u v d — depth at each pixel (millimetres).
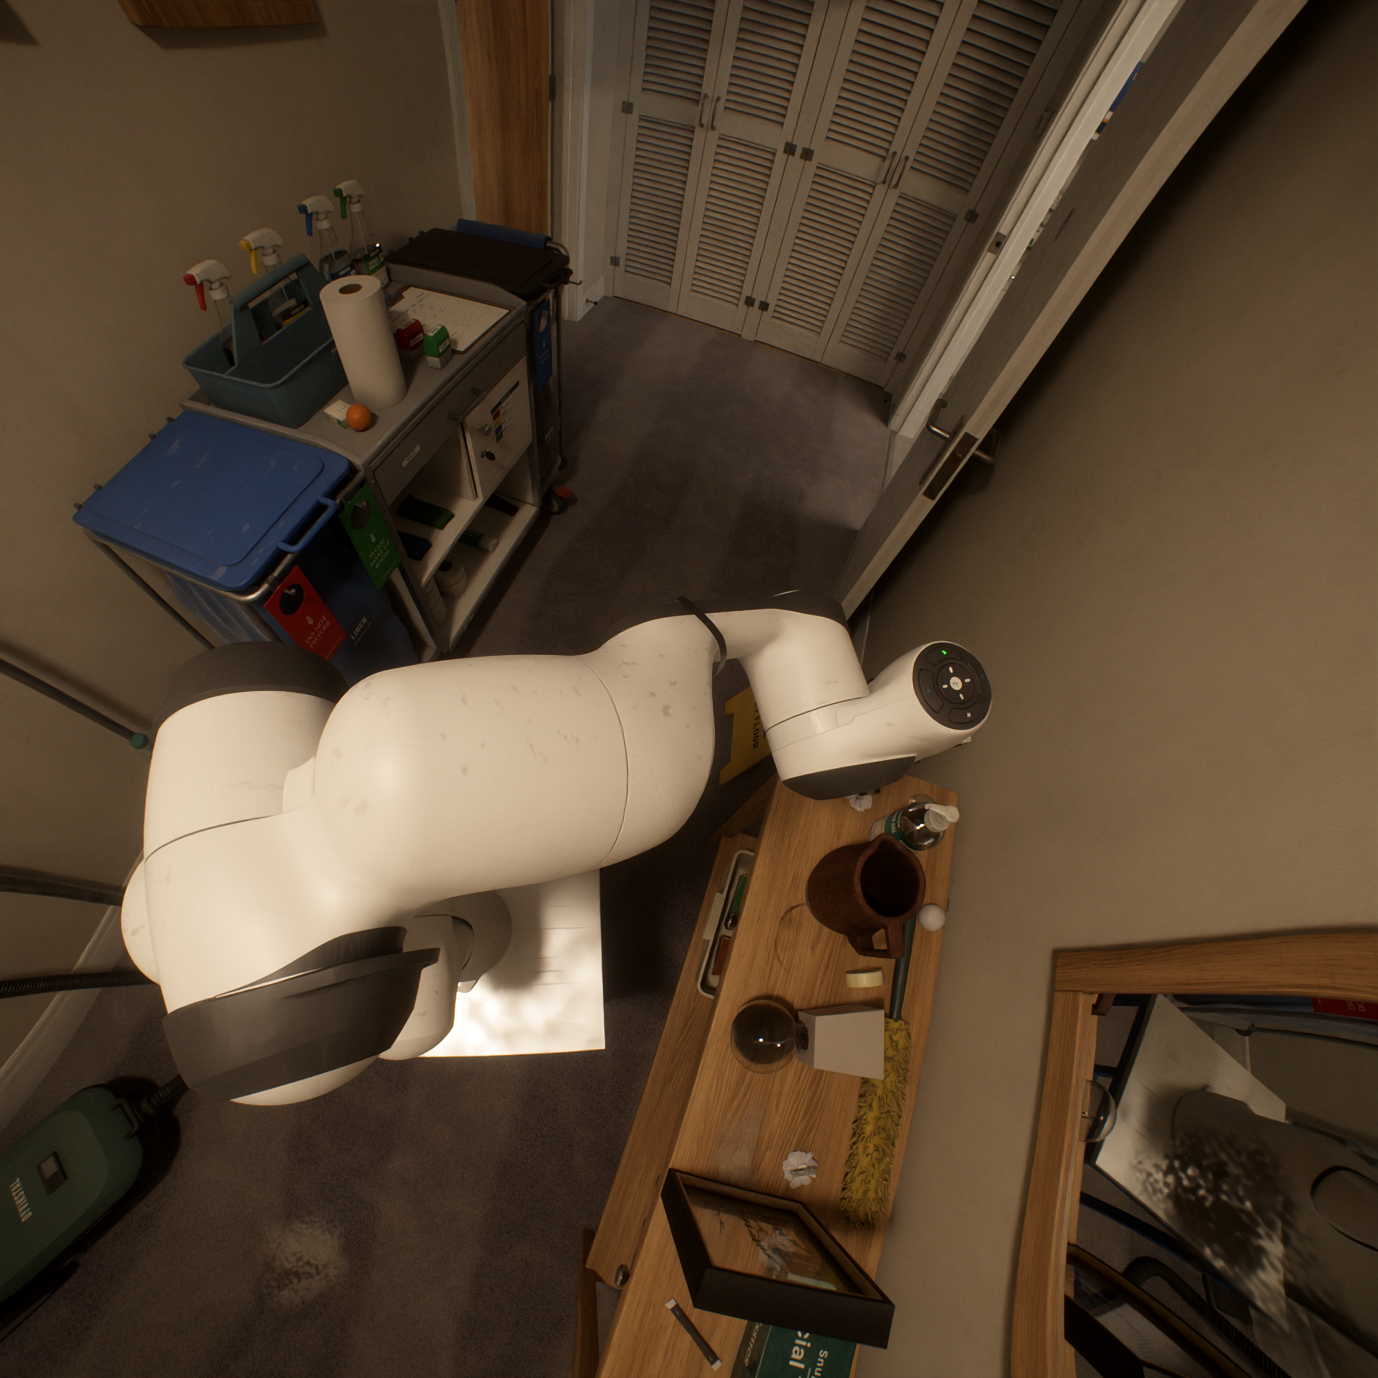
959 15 1454
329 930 182
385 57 985
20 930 905
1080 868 614
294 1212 1011
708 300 2765
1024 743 825
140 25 638
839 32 1586
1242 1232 287
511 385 1308
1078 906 592
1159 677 586
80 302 694
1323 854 338
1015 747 845
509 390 1308
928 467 1120
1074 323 1032
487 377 1185
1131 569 691
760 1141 651
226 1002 158
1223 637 504
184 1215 962
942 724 374
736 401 2602
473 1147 1165
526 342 1283
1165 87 590
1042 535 964
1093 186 758
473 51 1654
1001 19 1435
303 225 1029
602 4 1578
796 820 866
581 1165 1188
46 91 597
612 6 1634
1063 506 916
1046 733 778
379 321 850
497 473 1432
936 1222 562
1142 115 640
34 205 614
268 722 214
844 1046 649
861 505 2402
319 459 858
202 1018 155
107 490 767
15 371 653
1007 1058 595
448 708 191
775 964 762
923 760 1158
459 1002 747
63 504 787
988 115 1671
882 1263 605
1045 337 770
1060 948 593
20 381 662
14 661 782
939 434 1050
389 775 173
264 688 221
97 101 634
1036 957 626
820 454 2519
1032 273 1011
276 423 920
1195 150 719
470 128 1921
